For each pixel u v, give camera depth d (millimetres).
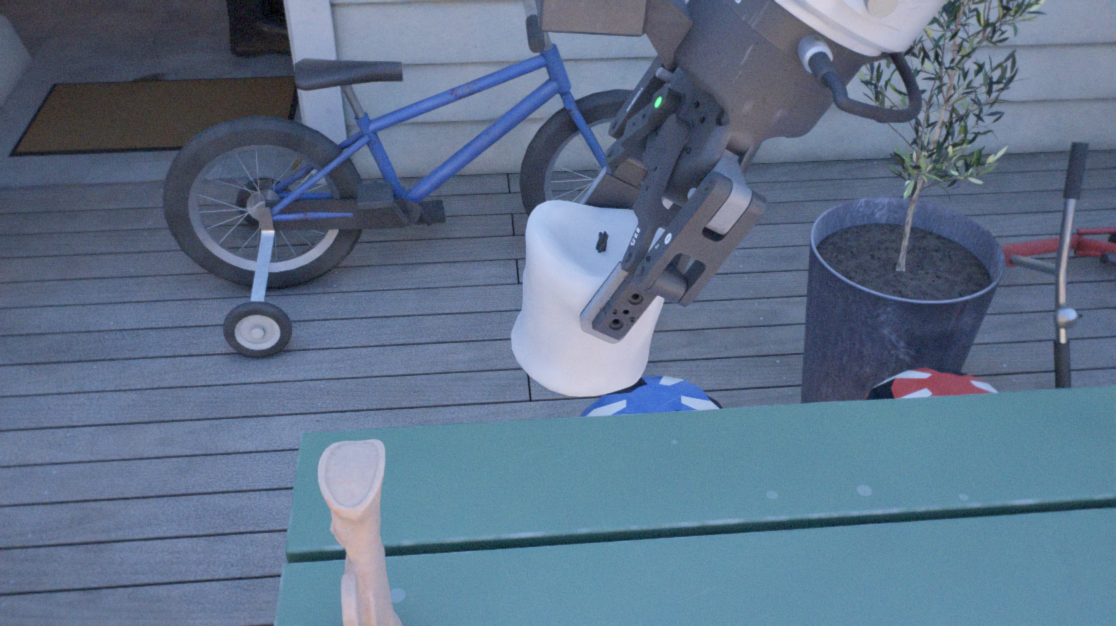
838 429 967
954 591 827
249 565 1751
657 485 911
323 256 2306
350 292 2346
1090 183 2731
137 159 2780
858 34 407
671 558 850
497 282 2372
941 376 1281
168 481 1894
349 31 2489
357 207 2100
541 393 2086
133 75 3166
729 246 438
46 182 2686
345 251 2305
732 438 956
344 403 2058
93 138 2849
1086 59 2713
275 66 3223
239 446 1965
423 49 2527
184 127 2901
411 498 897
